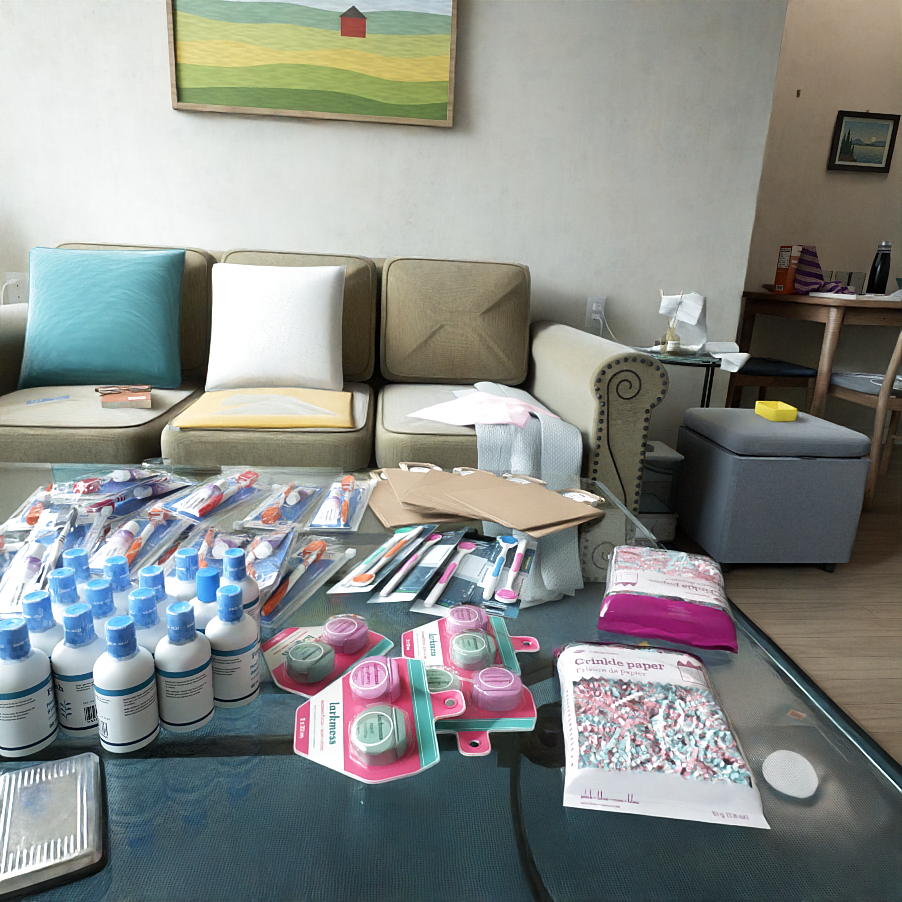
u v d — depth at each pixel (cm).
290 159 229.8
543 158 237.3
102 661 51.3
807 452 180.9
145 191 228.2
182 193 229.5
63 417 158.2
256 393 189.8
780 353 337.5
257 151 228.2
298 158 229.9
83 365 188.3
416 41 221.6
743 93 237.7
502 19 224.3
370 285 215.7
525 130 234.3
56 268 192.3
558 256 246.9
